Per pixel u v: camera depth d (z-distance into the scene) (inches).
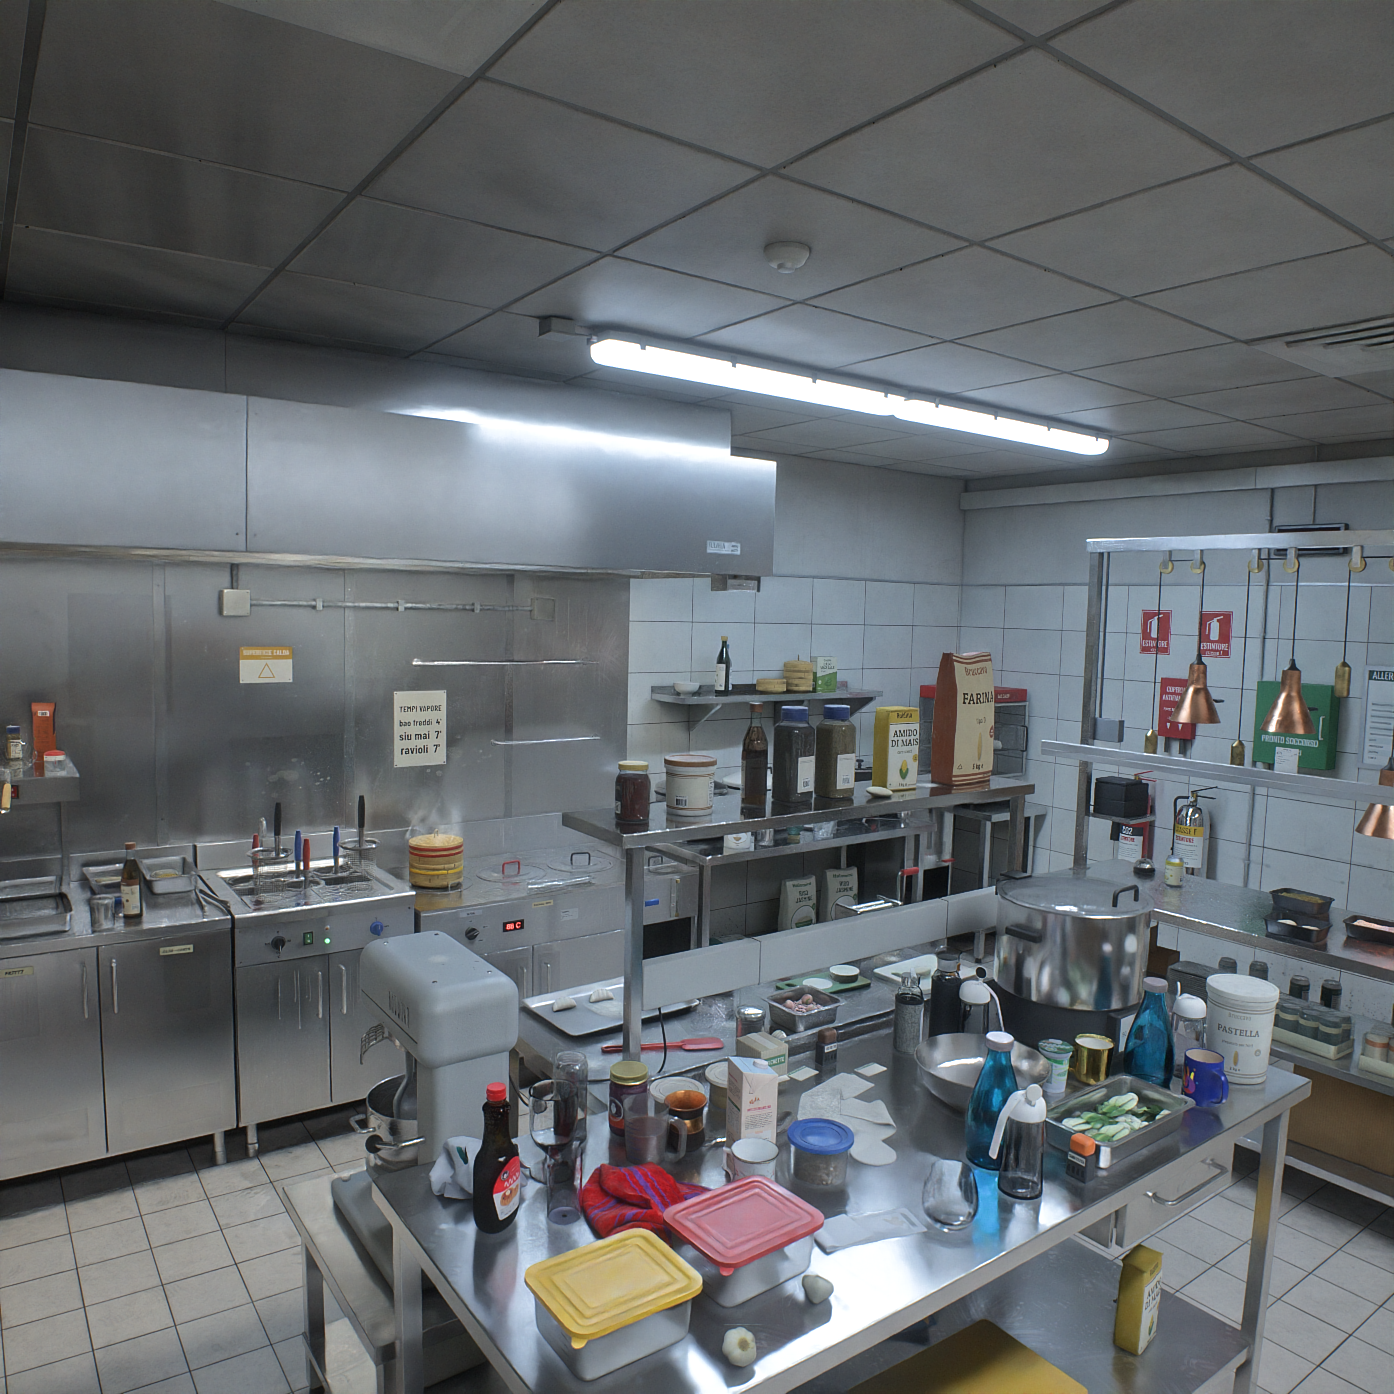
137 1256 115.16
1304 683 184.78
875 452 210.44
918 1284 62.10
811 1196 71.80
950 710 111.86
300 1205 92.65
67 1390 93.80
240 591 154.83
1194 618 203.05
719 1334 57.35
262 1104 136.87
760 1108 73.00
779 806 97.70
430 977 83.37
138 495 110.65
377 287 107.47
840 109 66.28
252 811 160.12
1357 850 179.07
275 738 161.32
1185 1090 86.67
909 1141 79.73
